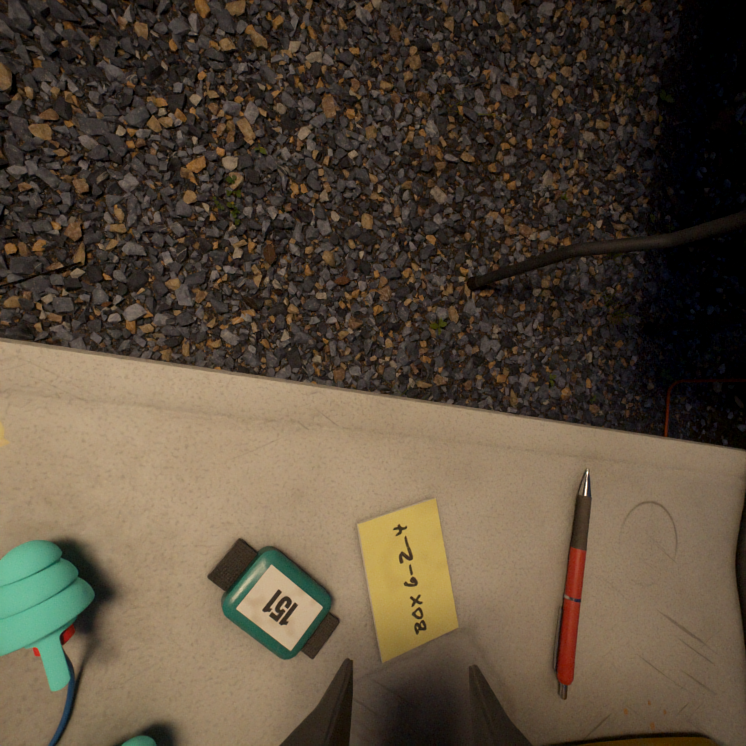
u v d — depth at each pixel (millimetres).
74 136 878
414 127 1162
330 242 1068
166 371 235
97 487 221
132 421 228
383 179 1120
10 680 210
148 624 228
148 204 925
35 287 847
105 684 221
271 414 253
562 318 1321
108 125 903
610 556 344
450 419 296
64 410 217
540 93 1312
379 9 1134
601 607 339
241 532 245
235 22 1001
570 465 332
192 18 965
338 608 264
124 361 229
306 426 261
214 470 241
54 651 194
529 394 1270
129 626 225
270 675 249
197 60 972
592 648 334
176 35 951
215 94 974
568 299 1328
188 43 957
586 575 335
